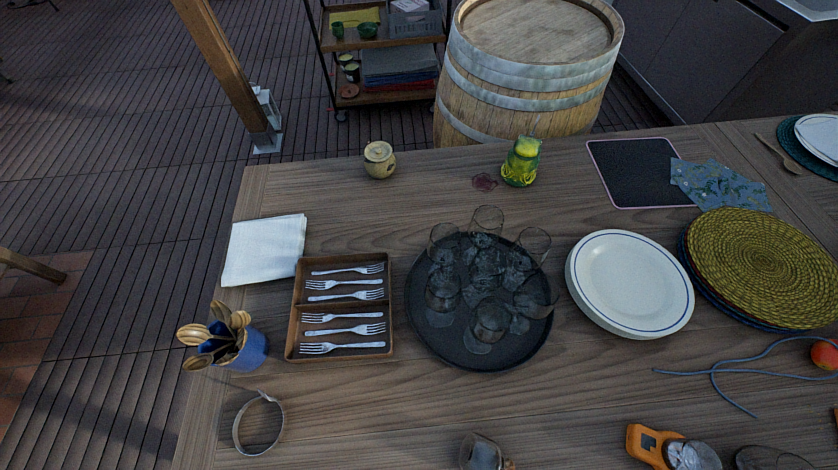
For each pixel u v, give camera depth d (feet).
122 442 4.273
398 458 2.068
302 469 2.056
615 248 2.663
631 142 3.456
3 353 4.957
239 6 10.841
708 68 5.510
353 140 7.175
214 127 7.595
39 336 5.078
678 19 5.892
